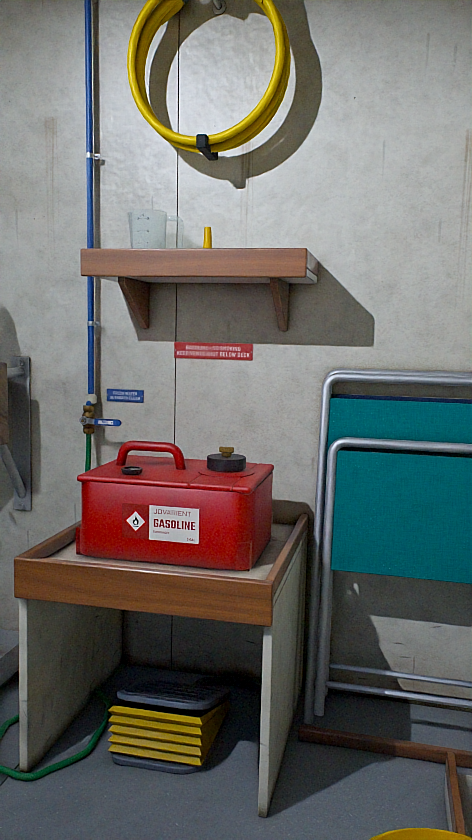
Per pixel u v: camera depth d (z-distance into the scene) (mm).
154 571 1263
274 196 1634
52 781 1381
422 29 1524
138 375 1762
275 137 1618
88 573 1291
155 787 1368
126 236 1727
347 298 1623
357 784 1392
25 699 1373
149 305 1734
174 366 1738
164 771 1413
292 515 1714
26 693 1372
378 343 1619
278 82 1485
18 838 1229
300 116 1601
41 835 1237
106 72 1691
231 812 1302
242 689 1747
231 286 1681
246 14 1602
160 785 1374
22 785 1368
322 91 1584
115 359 1771
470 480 1511
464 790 1307
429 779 1416
